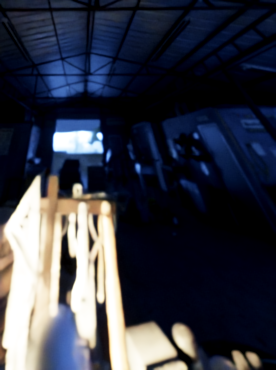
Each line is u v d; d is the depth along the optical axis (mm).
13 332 486
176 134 6010
